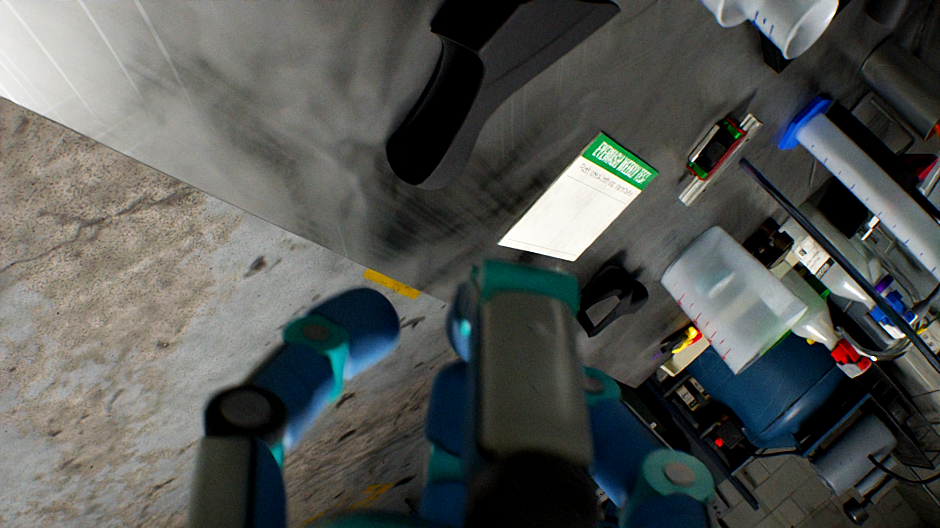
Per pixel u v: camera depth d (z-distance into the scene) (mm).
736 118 696
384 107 366
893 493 5132
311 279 2319
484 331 113
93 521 2577
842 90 871
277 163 348
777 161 911
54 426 2010
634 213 710
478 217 516
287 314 2382
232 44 279
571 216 611
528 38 332
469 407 104
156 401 2265
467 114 358
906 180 843
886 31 815
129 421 2248
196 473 128
